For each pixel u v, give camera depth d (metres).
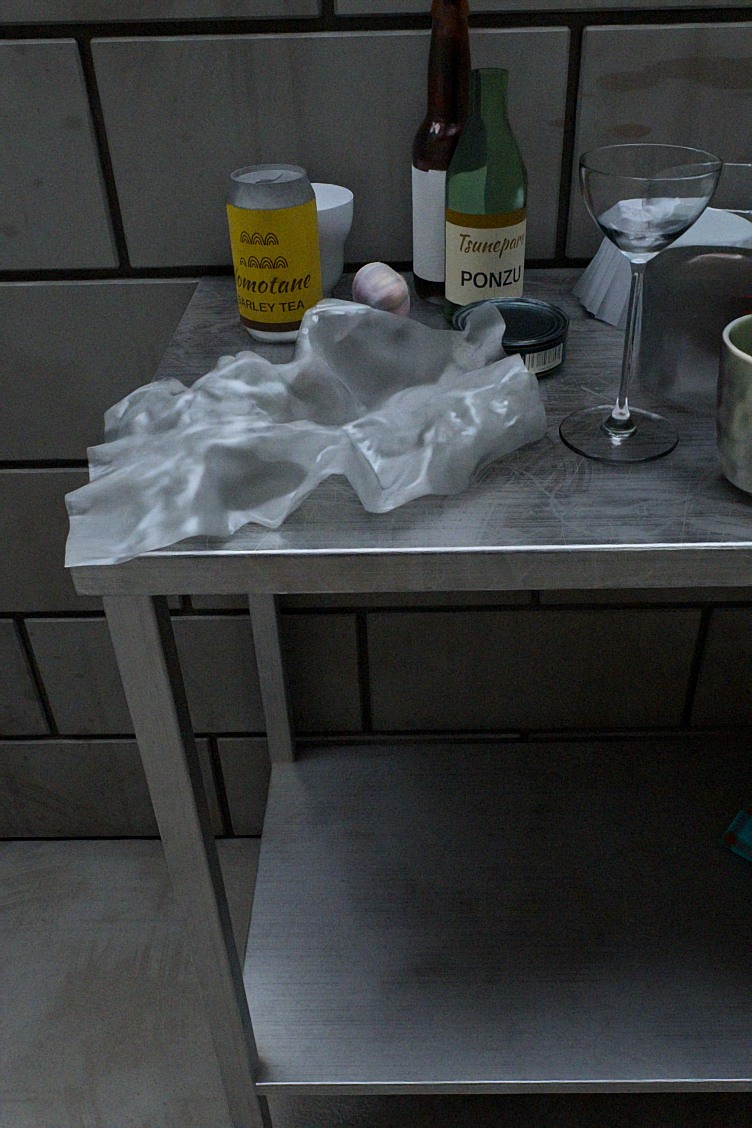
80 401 0.982
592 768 1.196
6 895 1.299
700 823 1.124
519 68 0.808
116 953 1.227
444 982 0.972
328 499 0.581
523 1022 0.936
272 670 1.127
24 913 1.276
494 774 1.191
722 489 0.581
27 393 0.977
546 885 1.061
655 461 0.609
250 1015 0.948
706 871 1.071
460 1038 0.925
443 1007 0.950
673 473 0.597
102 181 0.862
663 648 1.166
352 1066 0.905
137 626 0.580
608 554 0.537
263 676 1.133
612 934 1.011
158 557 0.540
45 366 0.960
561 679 1.195
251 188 0.702
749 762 1.198
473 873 1.075
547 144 0.842
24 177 0.858
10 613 1.151
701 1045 0.915
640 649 1.167
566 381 0.705
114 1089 1.090
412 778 1.189
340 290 0.864
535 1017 0.940
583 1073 0.896
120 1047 1.128
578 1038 0.922
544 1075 0.895
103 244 0.892
